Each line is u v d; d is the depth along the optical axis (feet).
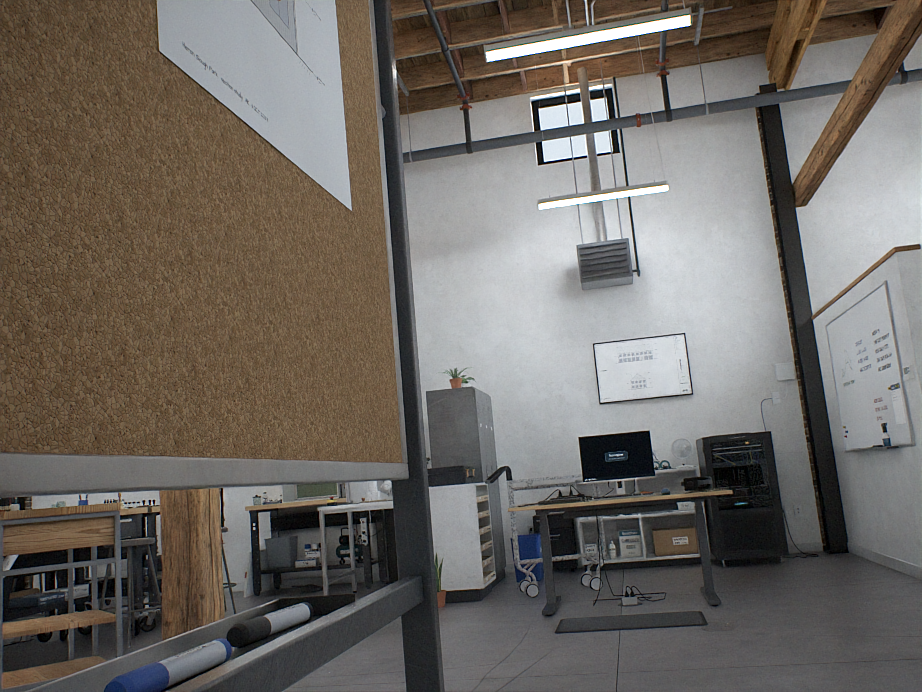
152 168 1.573
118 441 1.367
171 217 1.621
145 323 1.487
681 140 28.723
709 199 28.241
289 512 29.506
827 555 24.794
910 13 15.972
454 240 29.791
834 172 27.570
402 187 3.394
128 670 1.808
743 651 13.343
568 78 29.477
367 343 2.807
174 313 1.590
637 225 28.589
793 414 26.716
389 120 3.421
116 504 12.506
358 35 3.156
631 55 29.334
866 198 27.252
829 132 22.331
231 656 2.008
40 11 1.298
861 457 22.625
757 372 27.119
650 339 27.867
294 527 29.115
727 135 28.440
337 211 2.653
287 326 2.134
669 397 27.544
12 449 1.130
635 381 27.761
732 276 27.720
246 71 2.059
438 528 22.038
